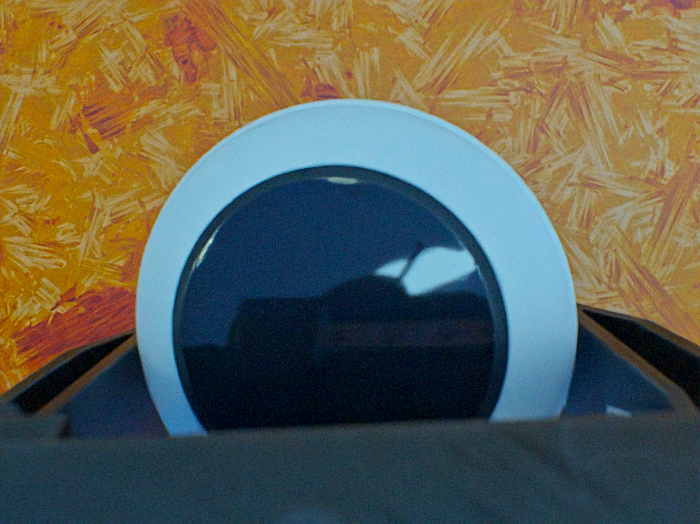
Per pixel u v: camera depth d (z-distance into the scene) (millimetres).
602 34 196
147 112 226
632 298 201
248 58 217
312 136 82
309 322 81
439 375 79
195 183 87
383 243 79
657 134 195
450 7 203
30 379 89
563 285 81
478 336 78
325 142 82
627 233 200
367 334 79
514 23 200
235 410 85
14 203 239
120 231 232
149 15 222
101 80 228
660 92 194
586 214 201
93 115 230
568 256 204
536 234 80
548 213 204
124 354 91
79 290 237
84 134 231
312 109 85
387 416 80
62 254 237
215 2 217
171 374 88
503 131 204
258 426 84
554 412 84
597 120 198
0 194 240
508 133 204
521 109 202
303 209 80
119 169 230
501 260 78
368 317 79
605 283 202
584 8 196
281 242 81
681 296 199
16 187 238
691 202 195
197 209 86
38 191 237
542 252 80
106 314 236
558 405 85
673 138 195
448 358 79
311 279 80
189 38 220
